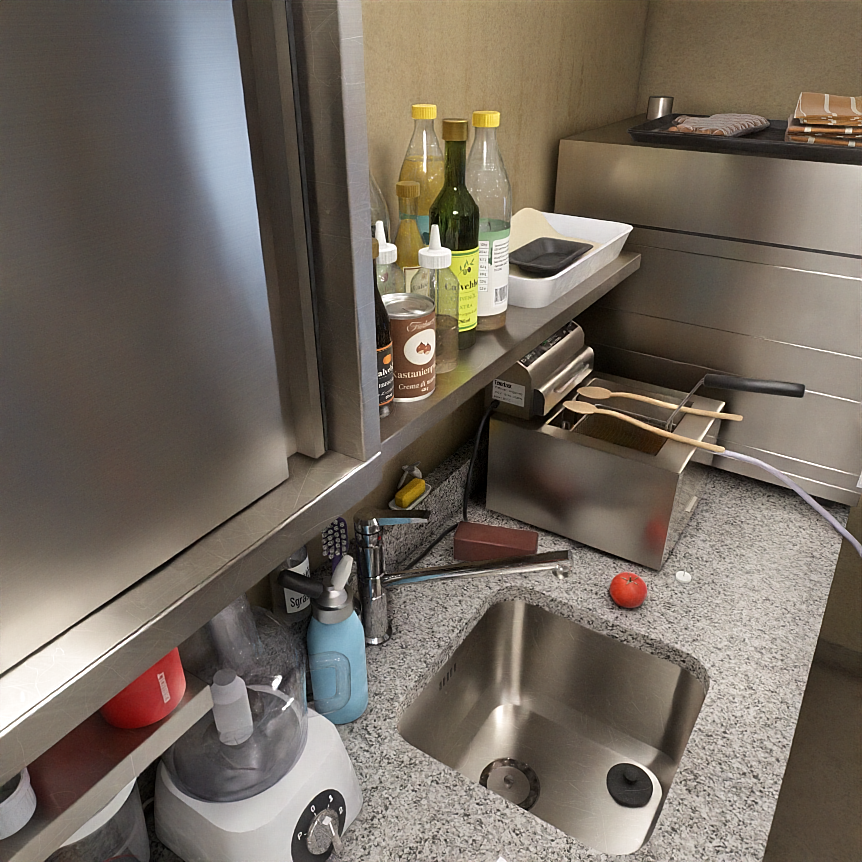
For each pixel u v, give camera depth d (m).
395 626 1.281
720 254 1.465
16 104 0.305
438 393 0.894
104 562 0.408
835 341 1.417
